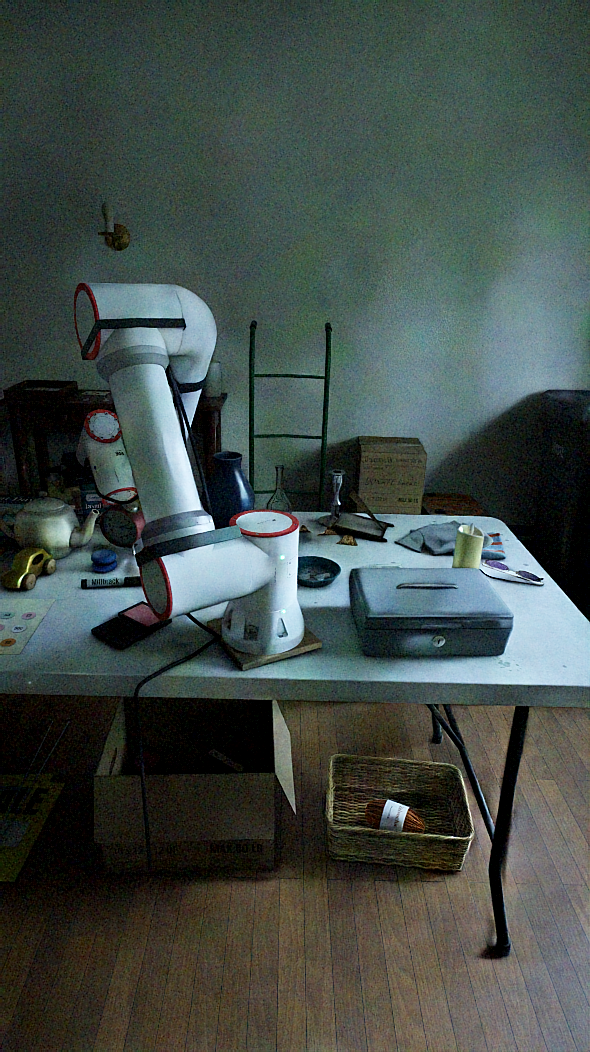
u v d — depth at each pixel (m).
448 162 2.677
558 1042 1.157
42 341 2.965
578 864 1.514
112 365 0.931
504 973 1.270
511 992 1.236
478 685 0.988
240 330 2.942
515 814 1.652
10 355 2.991
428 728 1.961
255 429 3.122
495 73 2.556
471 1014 1.197
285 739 1.610
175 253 2.817
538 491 3.077
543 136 2.639
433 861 1.506
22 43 2.525
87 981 1.235
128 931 1.331
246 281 2.861
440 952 1.306
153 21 2.495
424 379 3.025
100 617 1.144
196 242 2.800
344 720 1.986
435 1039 1.156
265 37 2.513
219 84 2.574
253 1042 1.144
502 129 2.630
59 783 1.701
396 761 1.652
